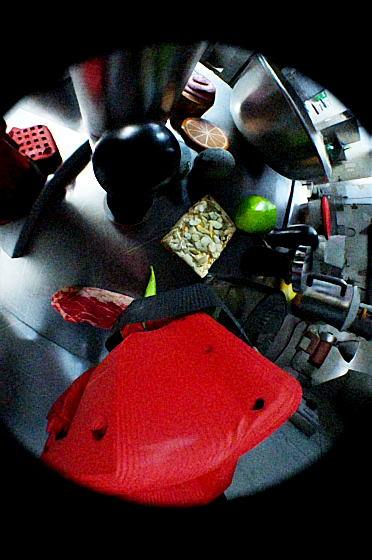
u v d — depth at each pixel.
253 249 0.150
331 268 0.905
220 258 0.166
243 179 0.158
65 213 0.091
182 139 0.113
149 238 0.130
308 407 0.142
